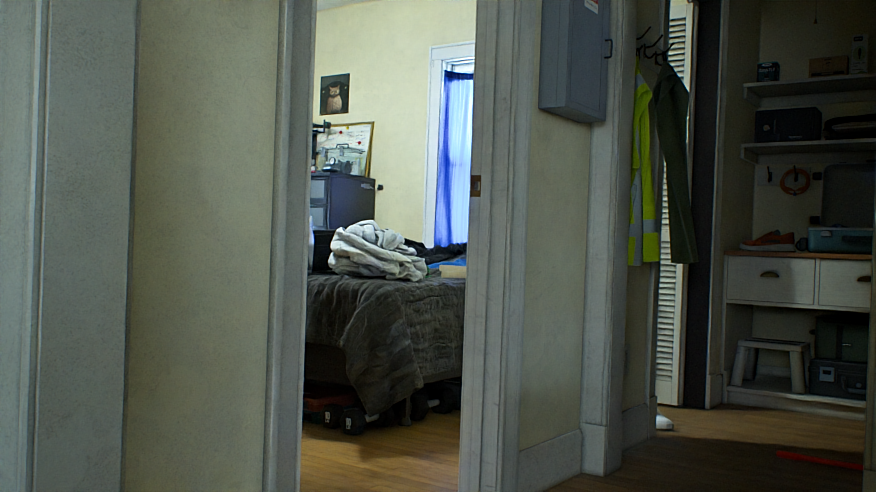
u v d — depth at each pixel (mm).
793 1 4569
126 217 1077
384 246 3390
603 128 2733
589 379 2748
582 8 2449
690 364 4047
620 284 2767
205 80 1410
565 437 2649
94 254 1041
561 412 2647
